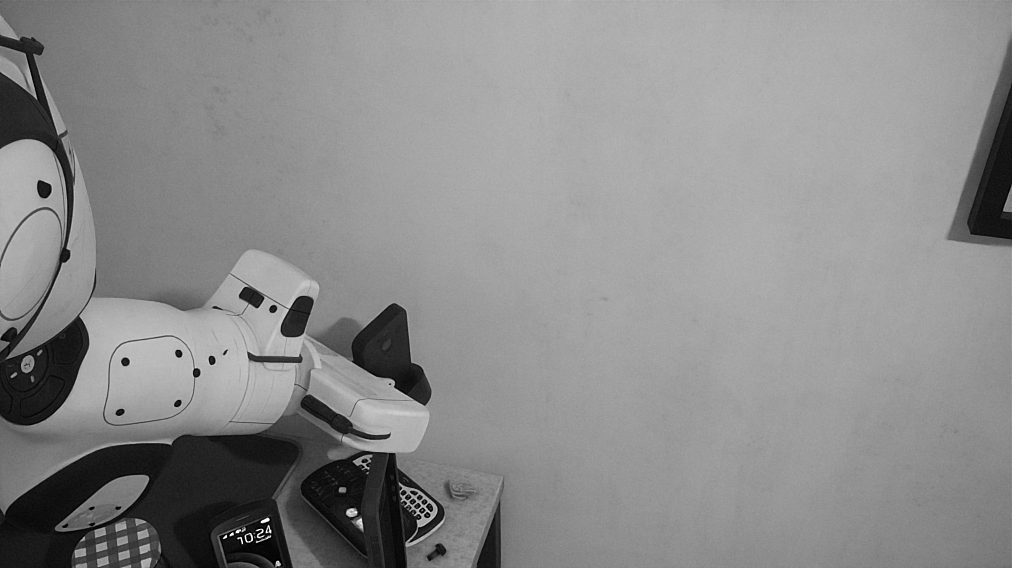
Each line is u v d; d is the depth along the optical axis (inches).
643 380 33.54
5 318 9.93
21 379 20.35
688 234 29.77
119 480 22.52
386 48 28.92
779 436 33.34
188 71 31.30
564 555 39.99
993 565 34.07
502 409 36.16
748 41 25.90
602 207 30.04
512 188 30.53
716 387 32.86
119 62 31.83
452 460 38.52
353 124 30.76
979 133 25.63
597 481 36.99
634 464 35.95
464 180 30.84
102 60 31.97
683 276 30.68
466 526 34.74
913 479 32.84
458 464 38.56
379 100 30.00
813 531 35.46
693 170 28.49
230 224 34.56
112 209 35.71
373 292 34.58
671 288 31.06
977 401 30.39
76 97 33.15
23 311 10.26
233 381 23.59
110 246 36.84
